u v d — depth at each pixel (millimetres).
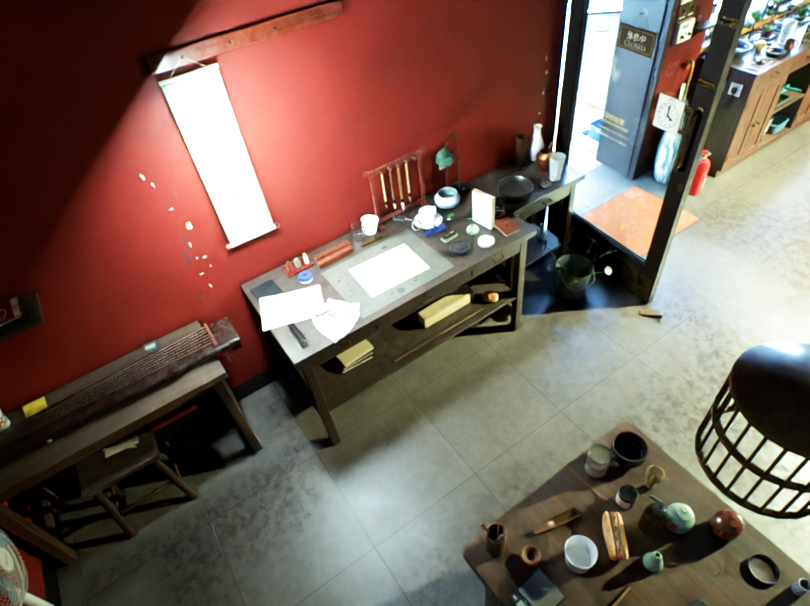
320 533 2516
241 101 2145
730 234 3719
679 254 3626
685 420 2750
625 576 1616
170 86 1929
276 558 2454
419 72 2552
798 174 4132
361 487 2659
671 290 3399
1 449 2105
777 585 1562
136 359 2466
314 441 2869
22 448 2112
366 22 2260
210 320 2665
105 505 2393
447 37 2532
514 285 3029
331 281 2595
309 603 2306
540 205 3081
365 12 2233
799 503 2407
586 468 1848
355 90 2410
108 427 2210
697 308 3273
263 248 2605
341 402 2671
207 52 1956
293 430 2930
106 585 2440
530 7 2716
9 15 1604
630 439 1896
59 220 2004
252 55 2070
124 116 1934
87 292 2222
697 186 4001
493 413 2886
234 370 2950
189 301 2532
